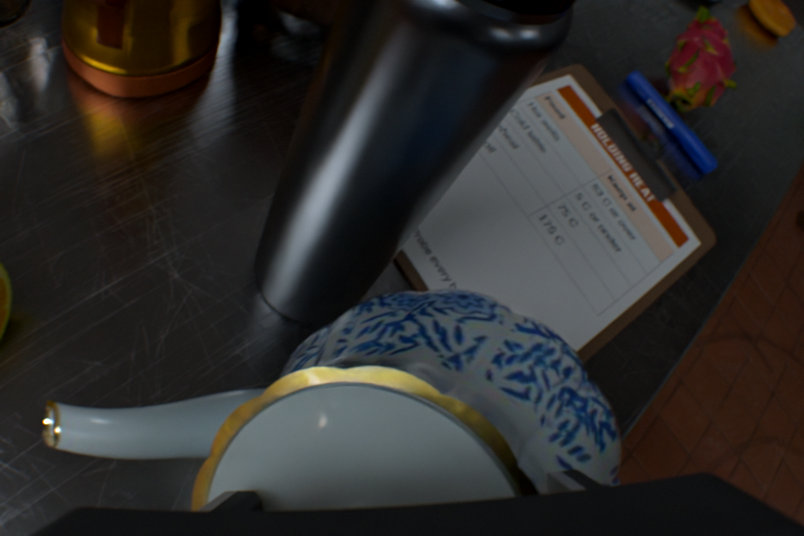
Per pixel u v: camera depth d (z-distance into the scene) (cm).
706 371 168.4
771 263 205.7
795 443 170.5
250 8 45.3
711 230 53.3
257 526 6.7
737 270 52.7
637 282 46.2
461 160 21.5
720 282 50.9
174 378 31.3
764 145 65.8
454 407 13.8
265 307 35.0
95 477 27.5
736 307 186.4
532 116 50.4
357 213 23.8
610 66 59.7
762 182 61.7
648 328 45.1
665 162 55.6
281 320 35.0
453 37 15.5
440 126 18.8
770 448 165.1
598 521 6.2
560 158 49.3
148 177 35.9
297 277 30.2
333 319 35.3
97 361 30.1
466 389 15.7
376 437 13.4
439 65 16.5
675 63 58.2
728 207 56.6
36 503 25.7
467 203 43.4
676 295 47.9
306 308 33.1
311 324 35.6
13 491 25.5
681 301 47.9
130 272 32.9
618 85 58.6
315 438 13.7
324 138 21.5
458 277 40.3
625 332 44.1
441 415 13.7
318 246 26.9
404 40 16.2
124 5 31.2
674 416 156.6
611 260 46.2
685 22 72.5
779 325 191.9
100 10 31.2
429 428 13.5
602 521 6.1
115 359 30.5
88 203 33.7
